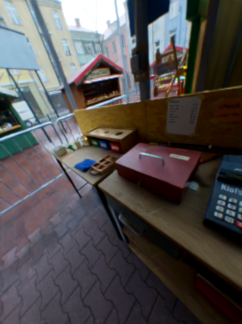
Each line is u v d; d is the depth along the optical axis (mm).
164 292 776
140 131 807
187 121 561
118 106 828
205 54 553
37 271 1055
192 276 528
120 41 2952
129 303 772
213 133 513
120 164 504
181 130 604
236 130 455
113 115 916
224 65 1050
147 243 676
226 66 1140
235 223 265
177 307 714
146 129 761
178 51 7211
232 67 1240
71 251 1127
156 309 727
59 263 1066
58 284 943
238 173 321
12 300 928
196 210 346
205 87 774
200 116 514
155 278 840
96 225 1288
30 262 1134
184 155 447
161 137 713
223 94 428
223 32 724
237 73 1238
